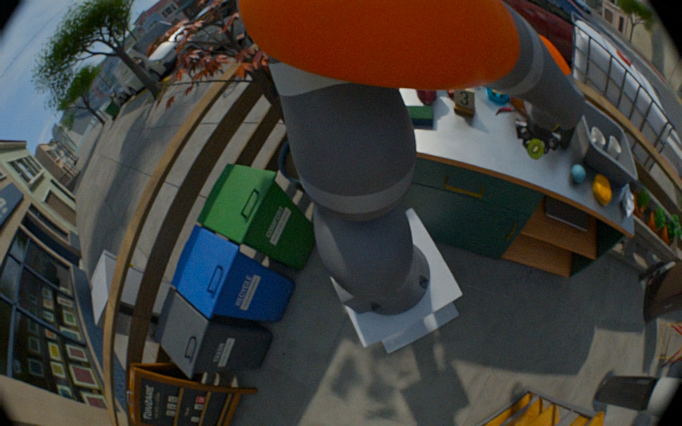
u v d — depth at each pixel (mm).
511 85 186
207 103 1213
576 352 776
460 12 67
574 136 575
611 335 580
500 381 997
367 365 1332
